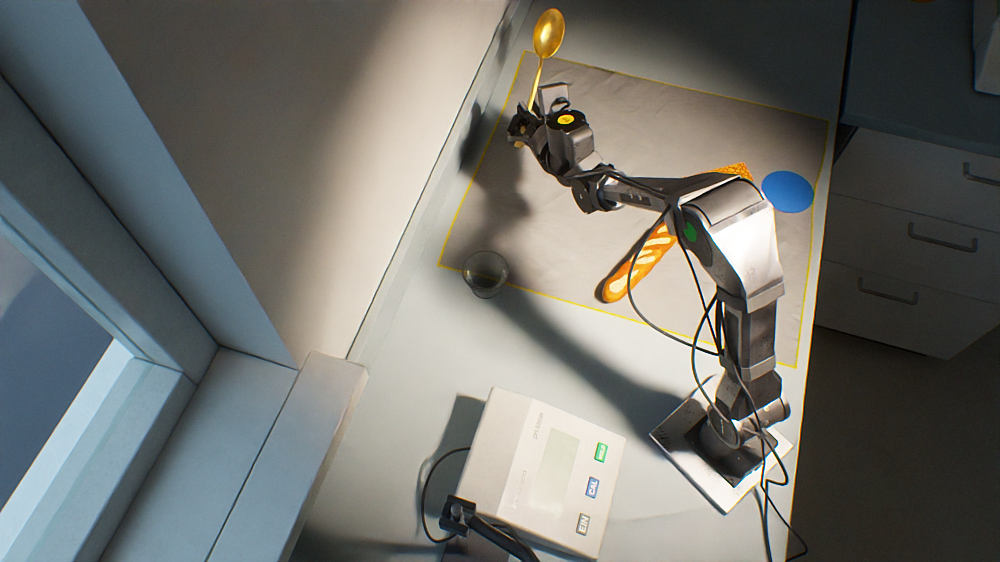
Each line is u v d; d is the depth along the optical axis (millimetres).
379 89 872
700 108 1361
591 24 1473
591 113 1354
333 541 977
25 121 522
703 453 1022
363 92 827
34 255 634
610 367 1103
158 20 471
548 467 966
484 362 1106
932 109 1362
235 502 799
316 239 813
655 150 1311
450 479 1018
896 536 1846
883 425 1988
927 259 1644
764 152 1310
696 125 1340
